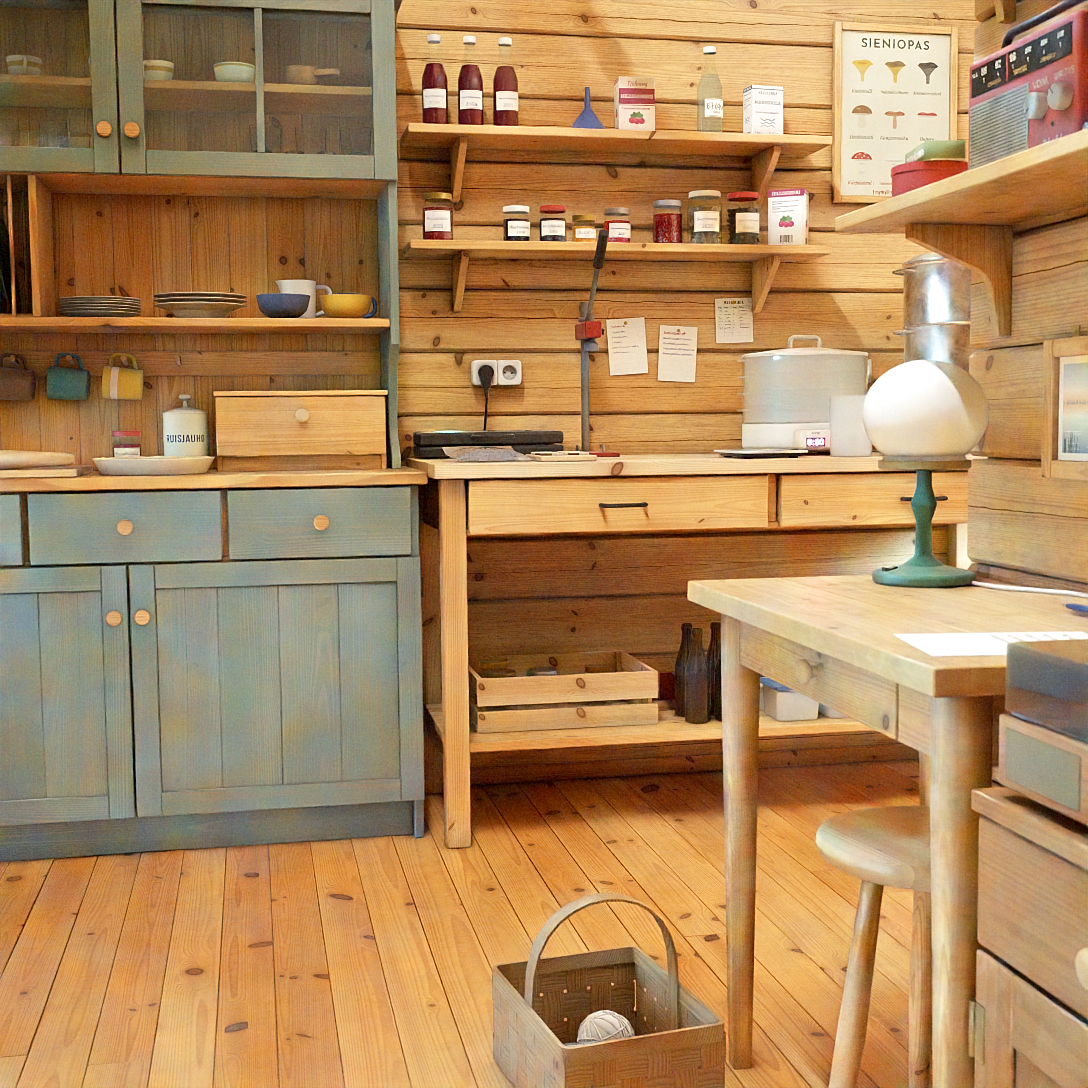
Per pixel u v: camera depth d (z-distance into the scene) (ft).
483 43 12.273
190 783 10.708
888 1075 7.027
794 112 12.863
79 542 10.403
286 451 11.263
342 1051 7.358
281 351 12.000
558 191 12.498
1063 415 6.469
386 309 11.590
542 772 12.828
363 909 9.507
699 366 12.871
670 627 13.007
